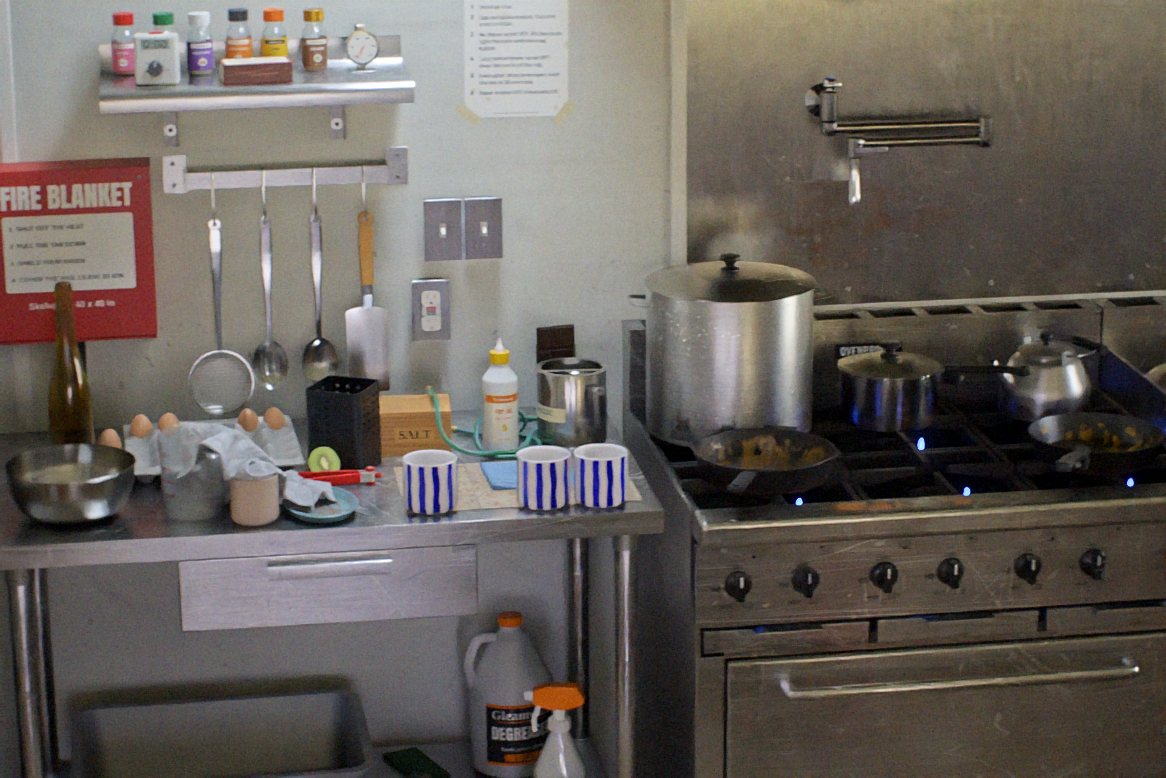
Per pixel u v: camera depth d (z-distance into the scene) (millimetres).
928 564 4742
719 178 5275
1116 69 5339
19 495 4630
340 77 4939
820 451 4905
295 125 5124
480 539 4685
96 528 4647
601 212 5259
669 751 5019
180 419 5240
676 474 4937
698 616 4702
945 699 4808
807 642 4755
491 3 5119
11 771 5375
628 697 4842
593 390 5036
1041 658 4816
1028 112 5335
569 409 5031
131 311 5078
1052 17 5291
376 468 4954
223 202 5142
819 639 4757
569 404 5029
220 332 5110
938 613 4902
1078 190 5393
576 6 5146
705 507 5349
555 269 5275
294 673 5411
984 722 4832
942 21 5260
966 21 5267
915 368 5114
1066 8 5291
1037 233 5404
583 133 5212
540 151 5209
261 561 4640
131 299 5072
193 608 4643
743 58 5220
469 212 5173
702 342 4959
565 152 5217
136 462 4895
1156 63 5348
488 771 5266
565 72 5175
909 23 5251
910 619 4774
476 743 5274
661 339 5016
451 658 5453
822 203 5320
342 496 4766
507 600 5439
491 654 5237
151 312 5085
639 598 5260
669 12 5176
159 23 4951
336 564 4626
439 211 5164
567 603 5460
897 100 5288
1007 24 5281
